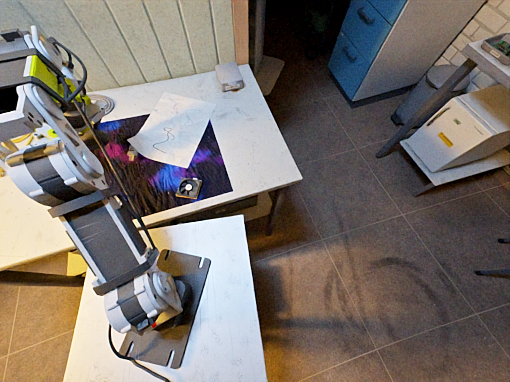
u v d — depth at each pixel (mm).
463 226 1503
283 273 1359
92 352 467
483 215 1537
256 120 788
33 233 607
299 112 1950
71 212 334
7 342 1230
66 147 308
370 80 1714
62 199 320
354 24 1640
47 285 890
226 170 694
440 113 1270
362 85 1731
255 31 1762
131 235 359
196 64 865
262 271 1363
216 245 557
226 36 815
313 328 1241
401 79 1830
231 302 502
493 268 1395
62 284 938
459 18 1510
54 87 360
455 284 1352
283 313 1268
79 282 1013
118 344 472
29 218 624
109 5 662
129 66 805
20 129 264
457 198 1590
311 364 1176
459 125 1232
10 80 297
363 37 1590
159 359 452
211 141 744
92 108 597
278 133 762
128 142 738
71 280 973
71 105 494
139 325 348
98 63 773
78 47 724
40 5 630
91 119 598
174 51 805
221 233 570
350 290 1324
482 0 1455
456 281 1359
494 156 1500
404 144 1547
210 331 479
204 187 667
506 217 1533
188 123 777
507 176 1599
